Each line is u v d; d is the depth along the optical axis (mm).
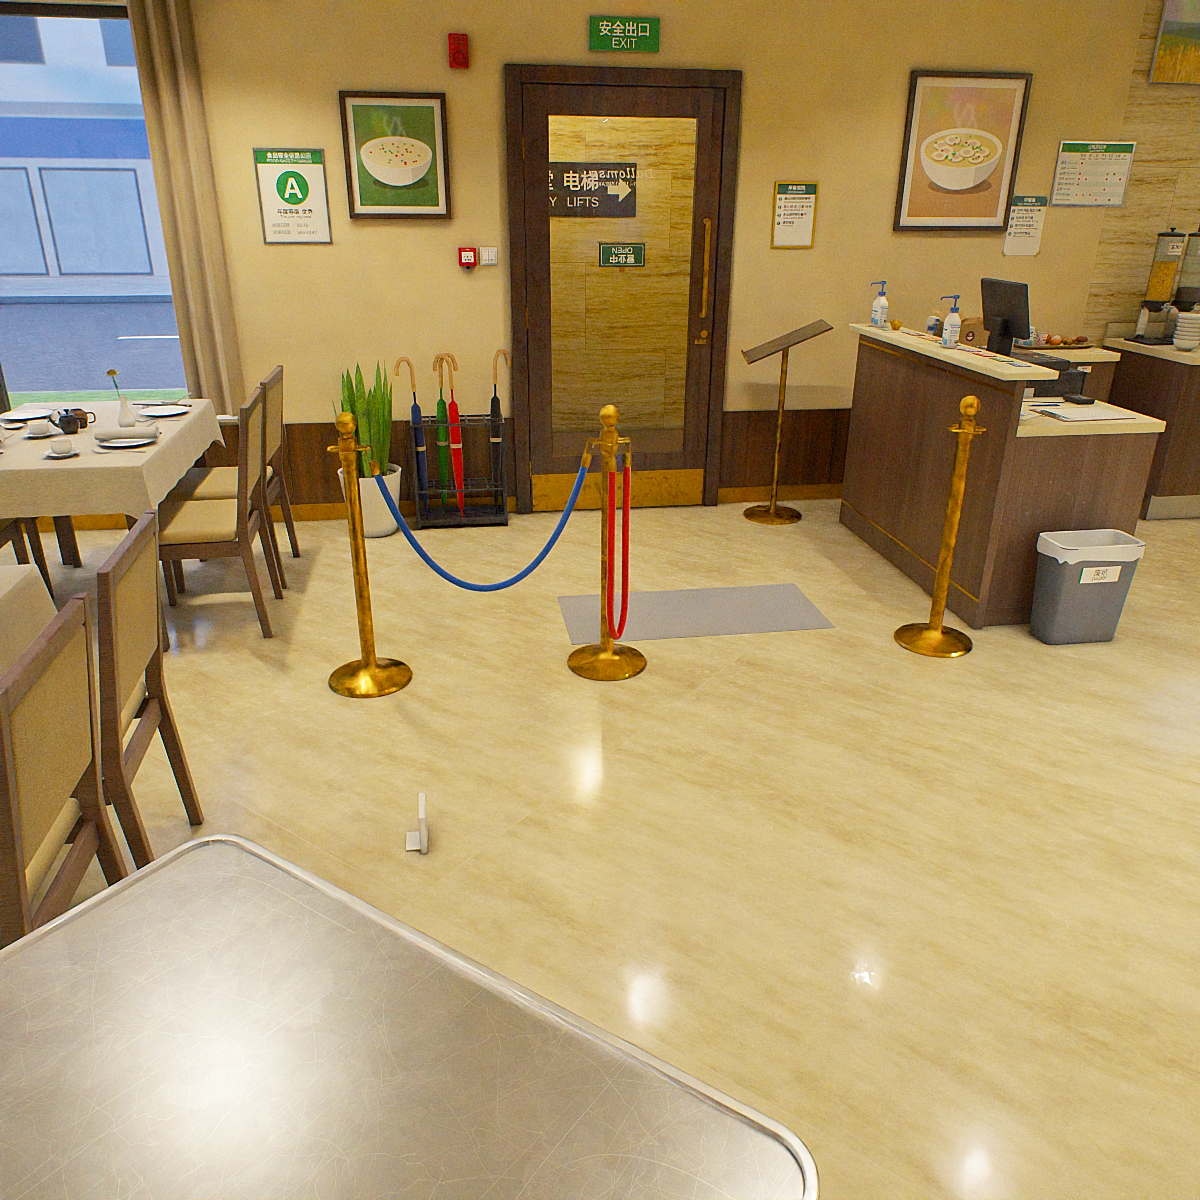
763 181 4934
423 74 4505
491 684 3500
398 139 4582
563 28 4523
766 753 3081
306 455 5091
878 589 4372
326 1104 973
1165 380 5115
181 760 2626
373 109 4517
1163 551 4870
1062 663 3691
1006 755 3080
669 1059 1989
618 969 2218
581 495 5381
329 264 4757
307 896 1259
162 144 4413
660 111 4684
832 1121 1858
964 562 4012
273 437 4249
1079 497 3834
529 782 2920
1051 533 3810
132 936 1190
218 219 4573
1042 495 3803
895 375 4525
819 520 5295
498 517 5135
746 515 5322
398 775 2950
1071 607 3770
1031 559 3910
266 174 4559
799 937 2318
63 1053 1028
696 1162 917
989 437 3776
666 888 2478
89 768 2002
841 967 2229
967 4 4764
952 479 3598
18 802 1605
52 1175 901
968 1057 1999
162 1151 924
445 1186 893
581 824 2727
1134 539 3753
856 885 2495
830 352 5343
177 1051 1031
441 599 4228
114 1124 950
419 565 4612
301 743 3117
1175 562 4724
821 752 3089
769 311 5199
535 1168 910
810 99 4818
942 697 3434
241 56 4362
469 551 4797
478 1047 1039
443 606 4157
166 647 3721
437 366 5031
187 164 4461
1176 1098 1911
